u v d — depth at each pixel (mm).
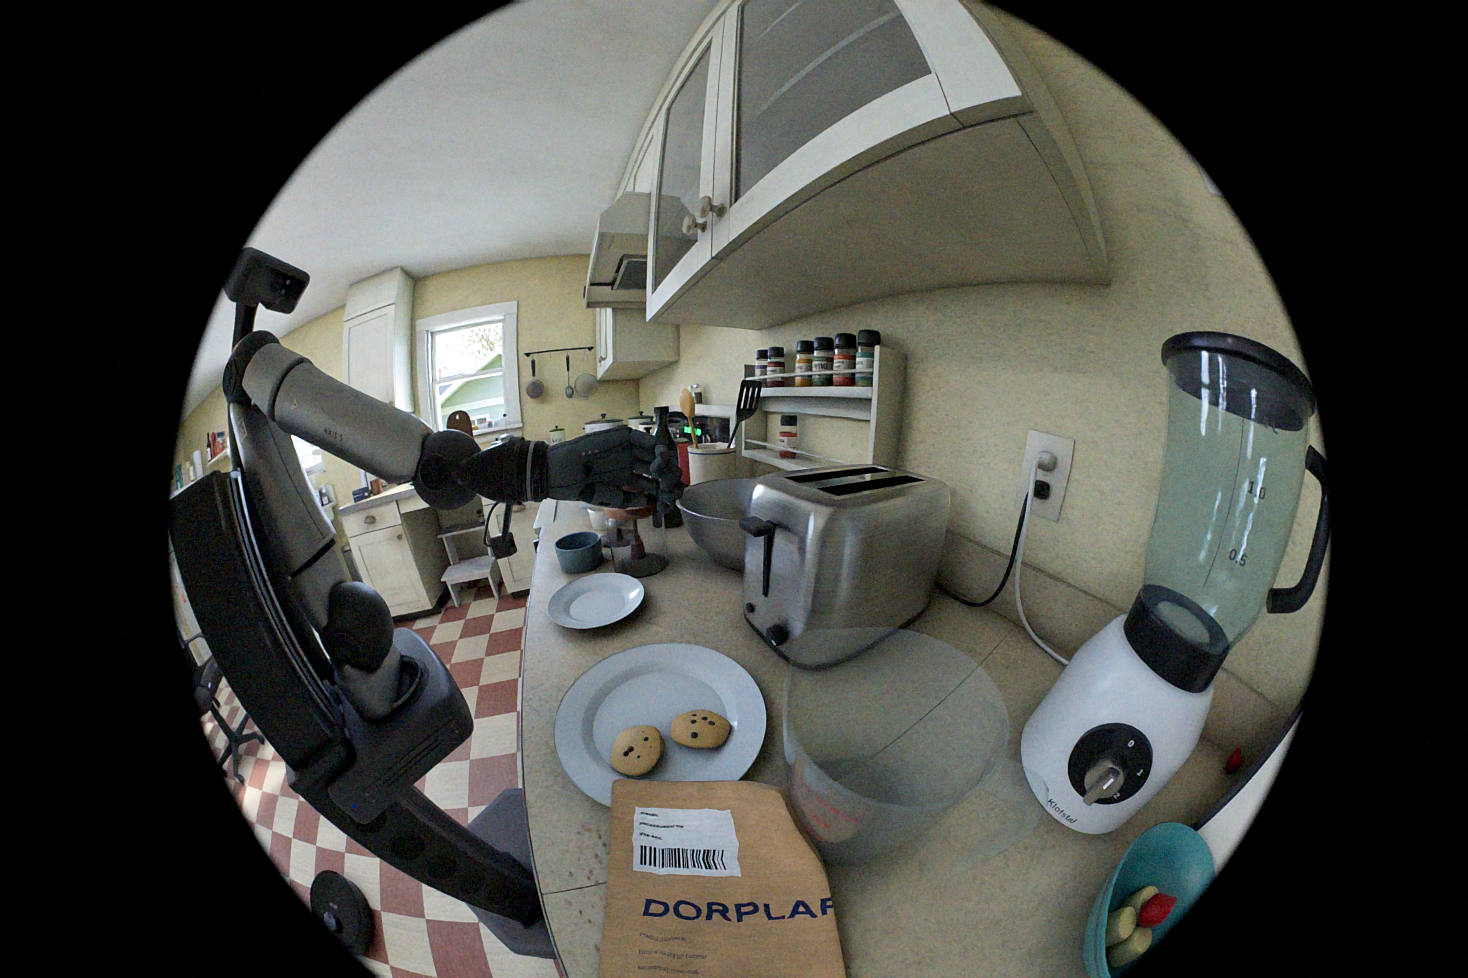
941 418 472
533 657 343
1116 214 109
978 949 64
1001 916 81
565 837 160
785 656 352
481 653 1427
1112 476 254
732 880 141
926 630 402
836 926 105
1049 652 321
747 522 320
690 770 230
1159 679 96
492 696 1181
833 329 628
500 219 1019
